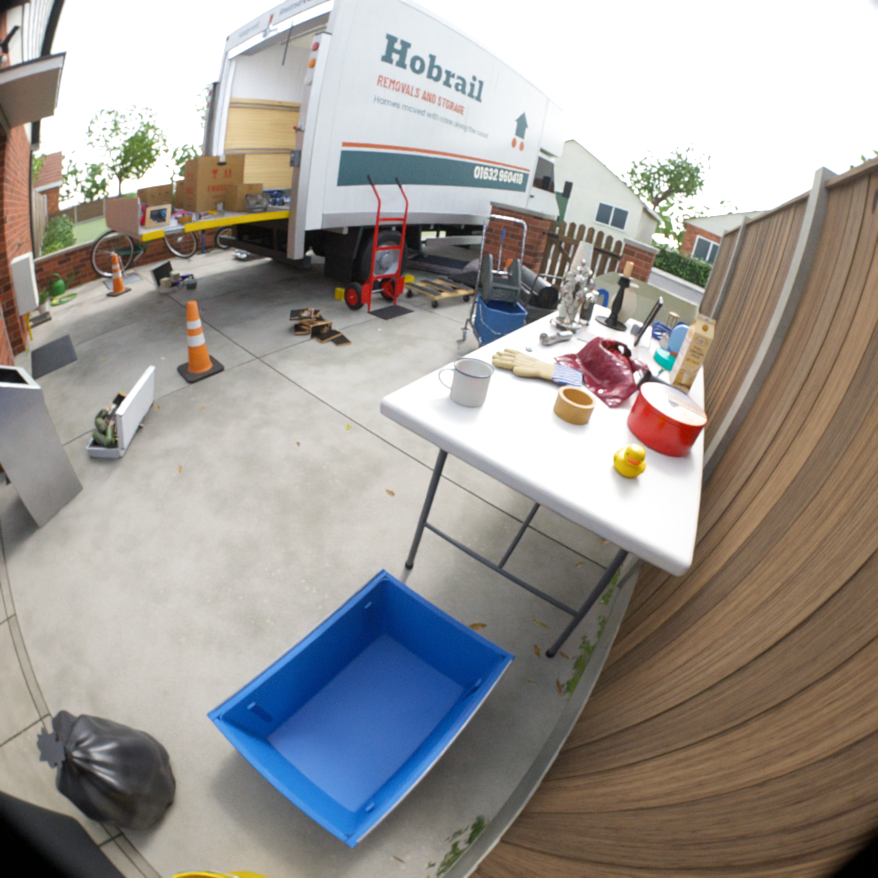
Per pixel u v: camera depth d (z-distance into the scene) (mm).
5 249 1352
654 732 400
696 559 738
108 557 980
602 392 987
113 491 1223
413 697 900
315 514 1419
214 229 4835
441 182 3574
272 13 1806
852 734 84
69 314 2566
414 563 1318
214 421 1746
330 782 633
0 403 685
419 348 2795
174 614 919
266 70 2866
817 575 274
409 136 2892
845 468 305
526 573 1348
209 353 2295
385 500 1549
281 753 669
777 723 185
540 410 880
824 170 460
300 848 437
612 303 1568
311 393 2101
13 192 1450
